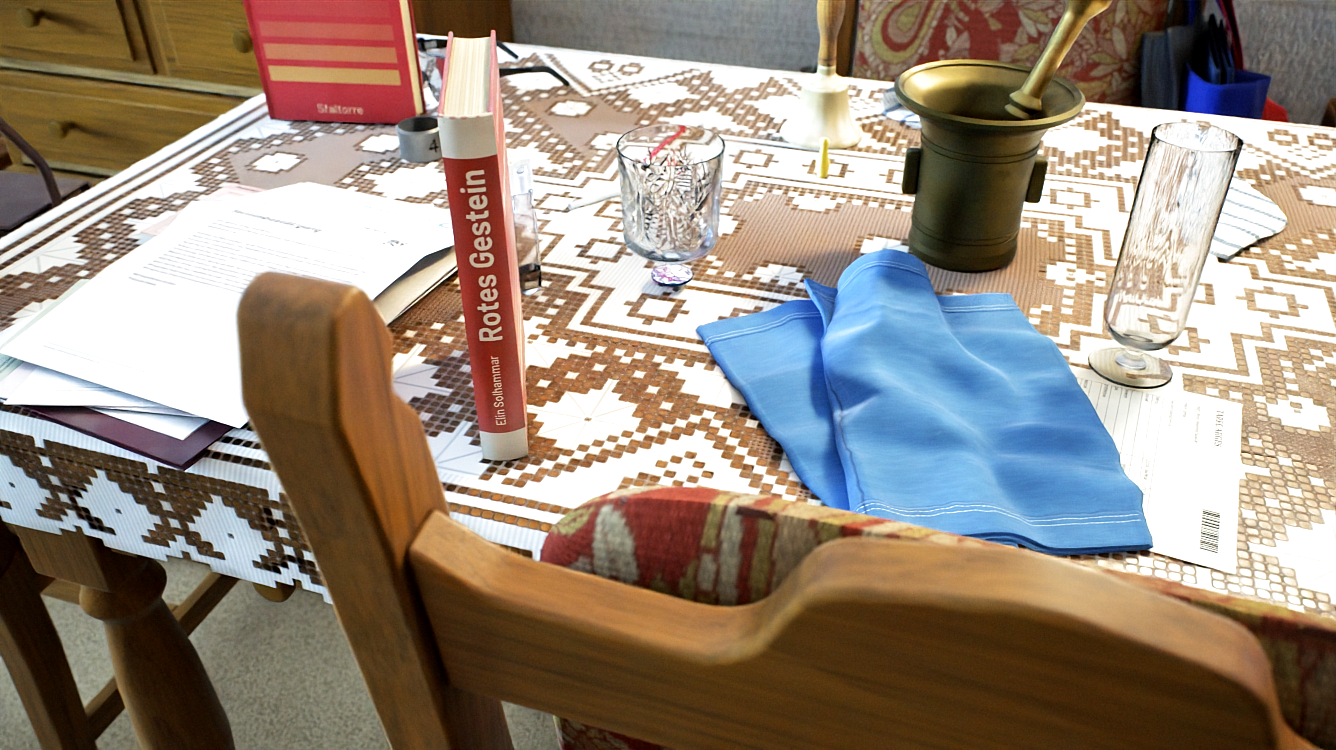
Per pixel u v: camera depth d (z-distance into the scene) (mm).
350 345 315
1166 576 562
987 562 303
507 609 373
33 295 802
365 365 325
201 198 941
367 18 1019
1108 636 286
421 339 751
